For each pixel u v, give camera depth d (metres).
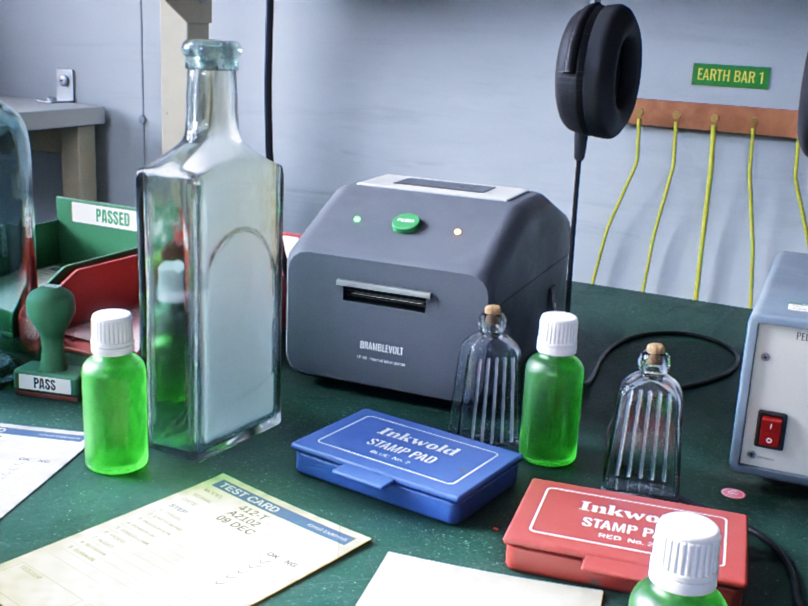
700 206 1.012
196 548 0.488
